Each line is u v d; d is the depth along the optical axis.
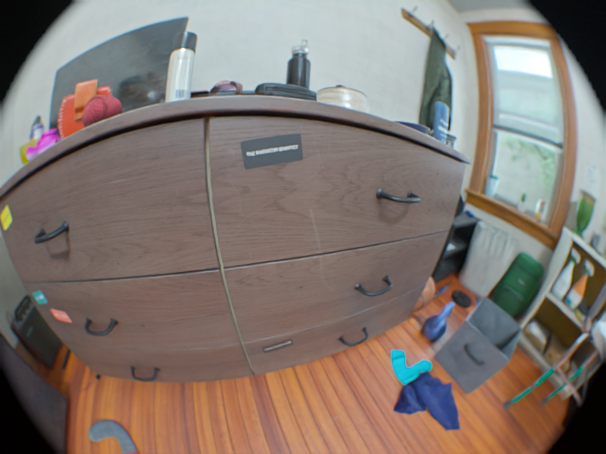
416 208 0.393
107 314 0.234
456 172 0.401
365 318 0.538
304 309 0.408
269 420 0.408
